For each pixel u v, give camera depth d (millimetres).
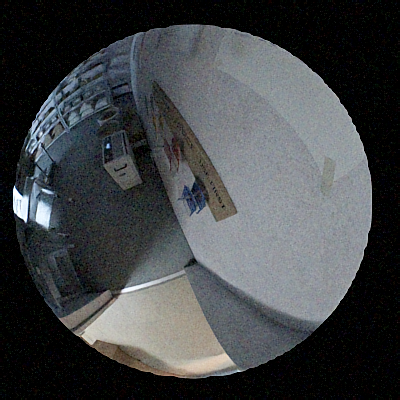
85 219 1258
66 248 907
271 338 105
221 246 391
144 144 1484
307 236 101
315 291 76
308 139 69
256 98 97
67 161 1407
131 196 1441
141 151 1560
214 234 414
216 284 611
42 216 720
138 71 617
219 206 270
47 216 749
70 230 1165
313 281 86
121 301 1048
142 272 1220
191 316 1121
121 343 693
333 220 64
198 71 142
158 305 1120
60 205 1210
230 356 96
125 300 1065
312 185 84
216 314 335
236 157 182
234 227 269
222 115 164
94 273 1088
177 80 218
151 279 1212
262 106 97
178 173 570
